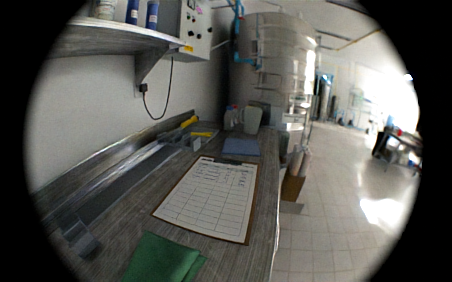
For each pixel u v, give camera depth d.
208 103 1.322
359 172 1.757
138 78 0.504
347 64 3.569
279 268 0.735
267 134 0.793
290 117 1.125
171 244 0.206
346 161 2.121
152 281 0.132
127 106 0.516
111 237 0.204
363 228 0.840
